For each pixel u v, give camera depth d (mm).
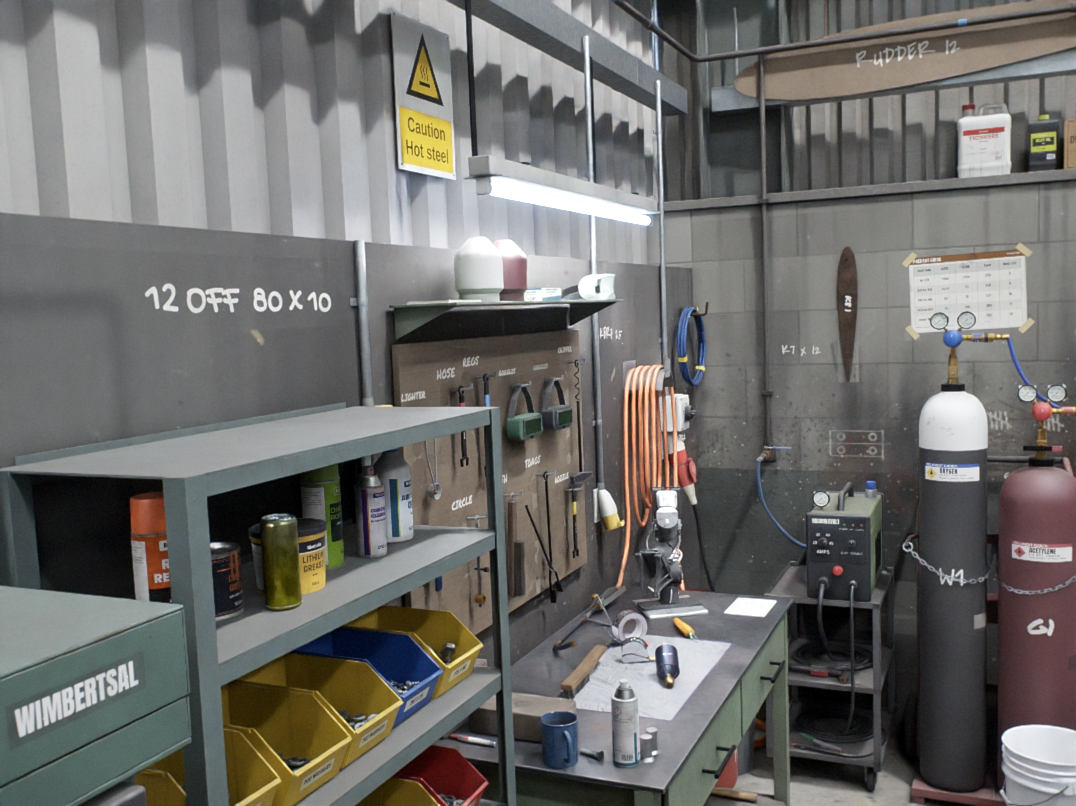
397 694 1731
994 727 4134
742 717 2715
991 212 3942
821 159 4370
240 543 1806
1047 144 3879
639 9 4404
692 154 4615
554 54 3258
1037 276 3901
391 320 2251
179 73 1944
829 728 4137
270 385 1879
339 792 1524
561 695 2567
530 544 2863
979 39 3878
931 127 4203
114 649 762
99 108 1771
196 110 2042
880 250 4120
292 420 1864
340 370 2076
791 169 4391
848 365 4209
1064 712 3535
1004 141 3906
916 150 4213
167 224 1918
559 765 2157
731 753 2423
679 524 3164
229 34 2070
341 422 1794
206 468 1287
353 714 1754
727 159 4435
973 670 3683
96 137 1766
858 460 4240
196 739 1250
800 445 4332
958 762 3714
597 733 2331
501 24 2895
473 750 2266
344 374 2089
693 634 2934
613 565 3552
